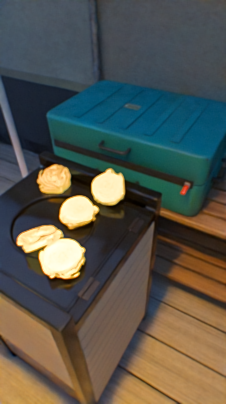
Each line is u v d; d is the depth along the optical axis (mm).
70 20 1220
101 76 1306
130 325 888
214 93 1096
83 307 499
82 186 746
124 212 671
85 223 624
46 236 541
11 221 651
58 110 918
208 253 1134
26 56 1449
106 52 1227
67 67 1376
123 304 718
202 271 1072
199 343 1022
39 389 921
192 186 773
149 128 814
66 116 885
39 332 522
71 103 958
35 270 554
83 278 539
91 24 1131
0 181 1742
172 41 1065
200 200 817
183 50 1061
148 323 1078
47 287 526
